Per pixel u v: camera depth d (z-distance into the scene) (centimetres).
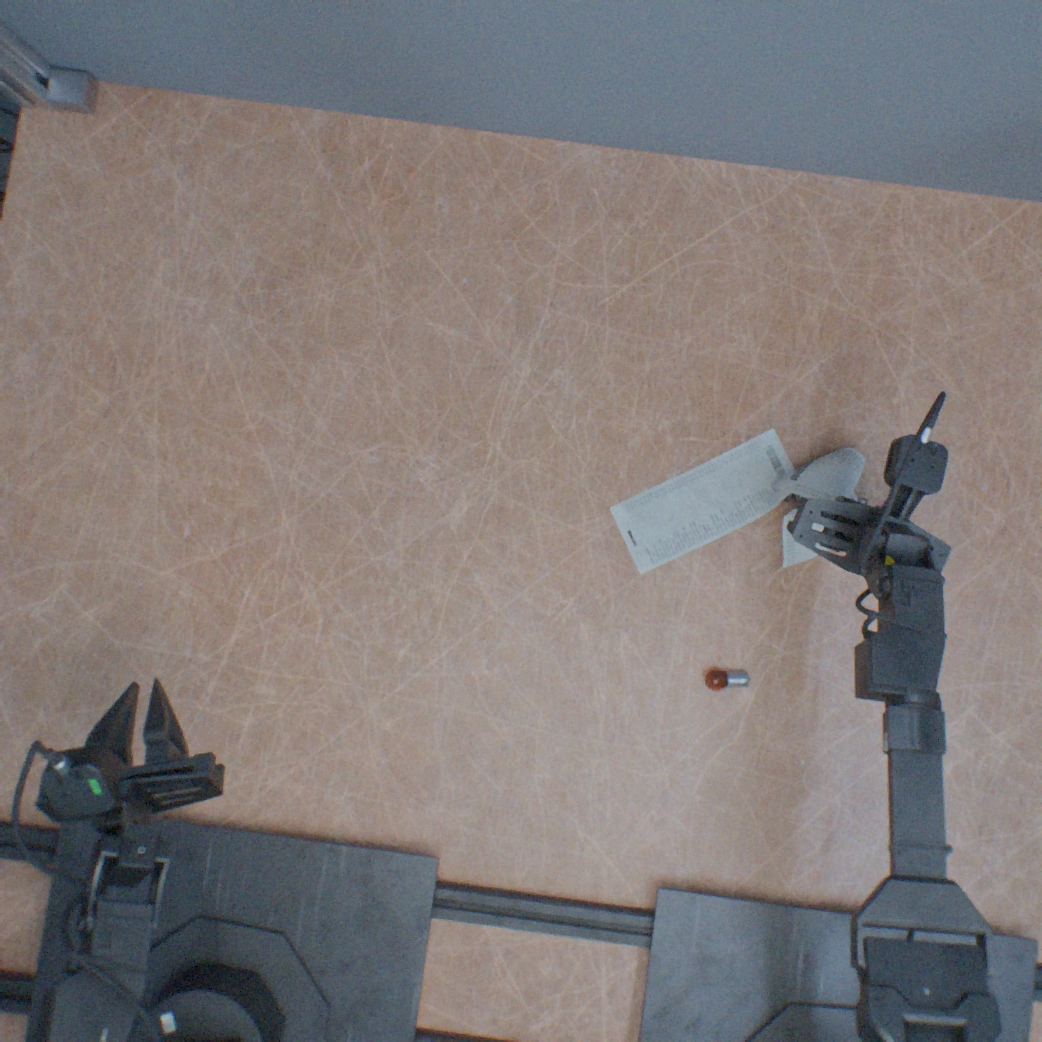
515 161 144.0
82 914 105.3
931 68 110.4
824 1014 130.5
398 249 143.0
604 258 142.9
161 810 114.5
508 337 142.0
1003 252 142.9
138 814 110.0
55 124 144.5
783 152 137.9
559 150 144.1
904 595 111.5
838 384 141.5
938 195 143.5
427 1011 135.0
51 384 141.6
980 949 100.4
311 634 138.9
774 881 136.2
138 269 142.8
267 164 144.0
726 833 136.7
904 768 106.2
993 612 139.0
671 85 122.6
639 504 140.1
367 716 138.0
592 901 135.9
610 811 137.0
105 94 144.8
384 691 138.3
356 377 141.6
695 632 138.8
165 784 110.6
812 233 143.1
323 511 140.2
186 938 131.4
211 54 131.1
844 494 134.1
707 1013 131.4
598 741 137.7
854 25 103.9
